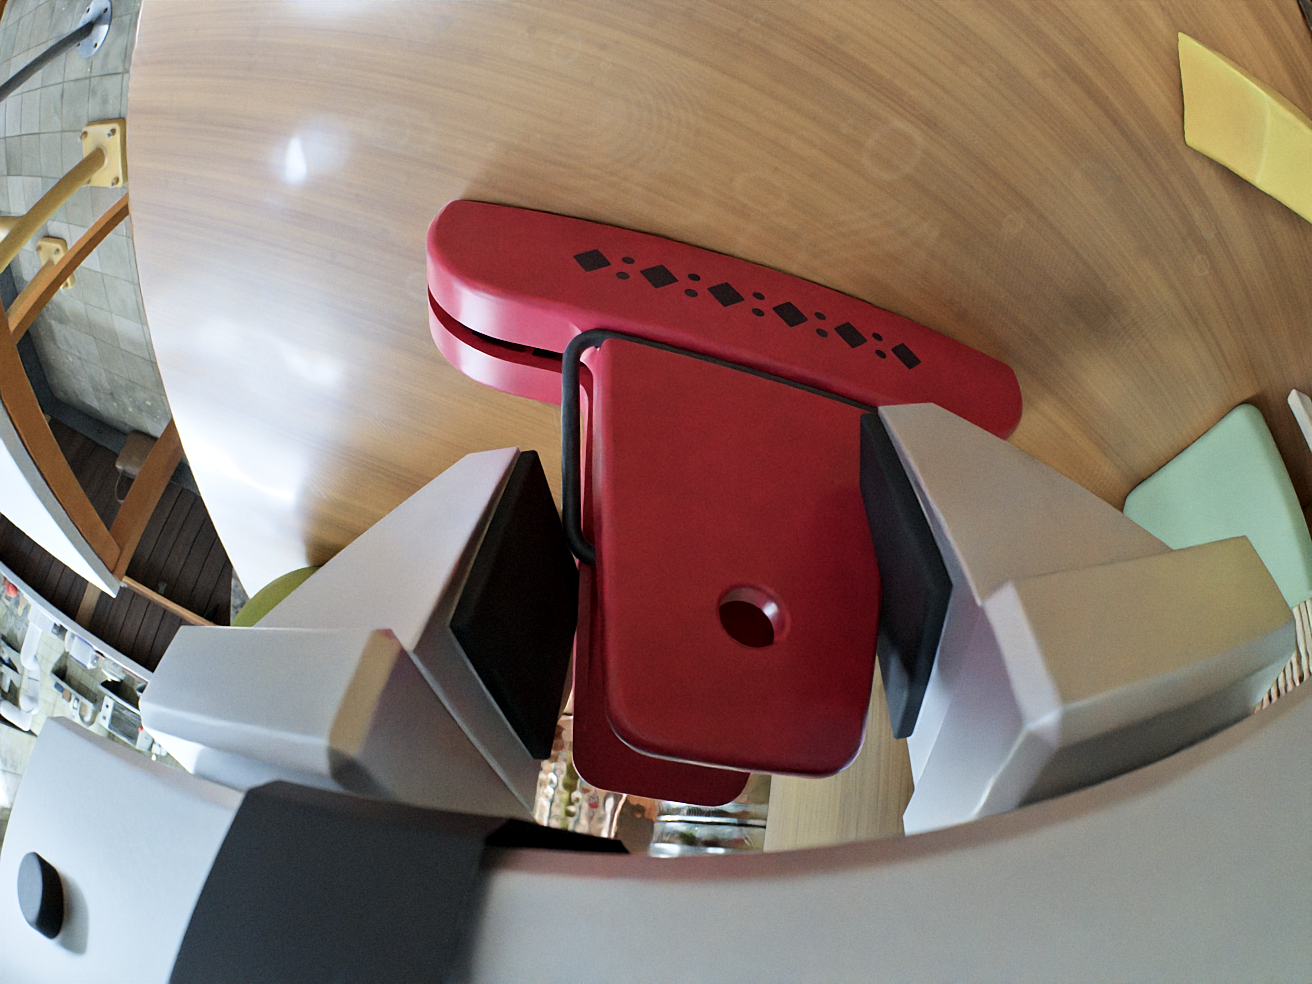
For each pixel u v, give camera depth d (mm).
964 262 79
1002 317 85
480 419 132
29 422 201
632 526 53
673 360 70
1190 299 65
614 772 68
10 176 595
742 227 83
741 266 86
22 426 193
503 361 81
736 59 59
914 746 50
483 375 85
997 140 59
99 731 2435
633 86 65
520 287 73
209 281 99
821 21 52
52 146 612
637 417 62
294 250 93
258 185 79
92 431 1837
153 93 53
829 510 60
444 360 117
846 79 59
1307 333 51
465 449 142
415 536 52
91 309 1255
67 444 1735
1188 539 88
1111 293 73
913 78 55
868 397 76
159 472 454
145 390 1640
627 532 53
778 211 80
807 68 59
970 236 74
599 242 82
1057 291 77
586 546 67
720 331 76
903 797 112
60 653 2378
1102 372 87
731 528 56
